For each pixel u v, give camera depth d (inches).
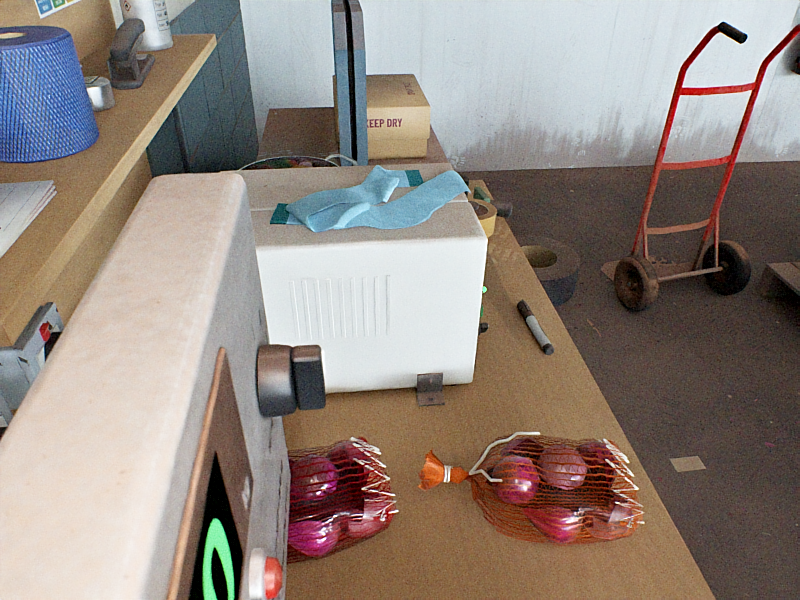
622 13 133.91
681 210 134.69
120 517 4.06
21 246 15.86
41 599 3.57
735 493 70.86
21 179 19.54
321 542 25.37
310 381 9.34
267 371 8.95
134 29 29.63
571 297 105.20
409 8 128.35
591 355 92.04
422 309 32.19
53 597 3.59
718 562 63.44
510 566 26.57
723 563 63.35
